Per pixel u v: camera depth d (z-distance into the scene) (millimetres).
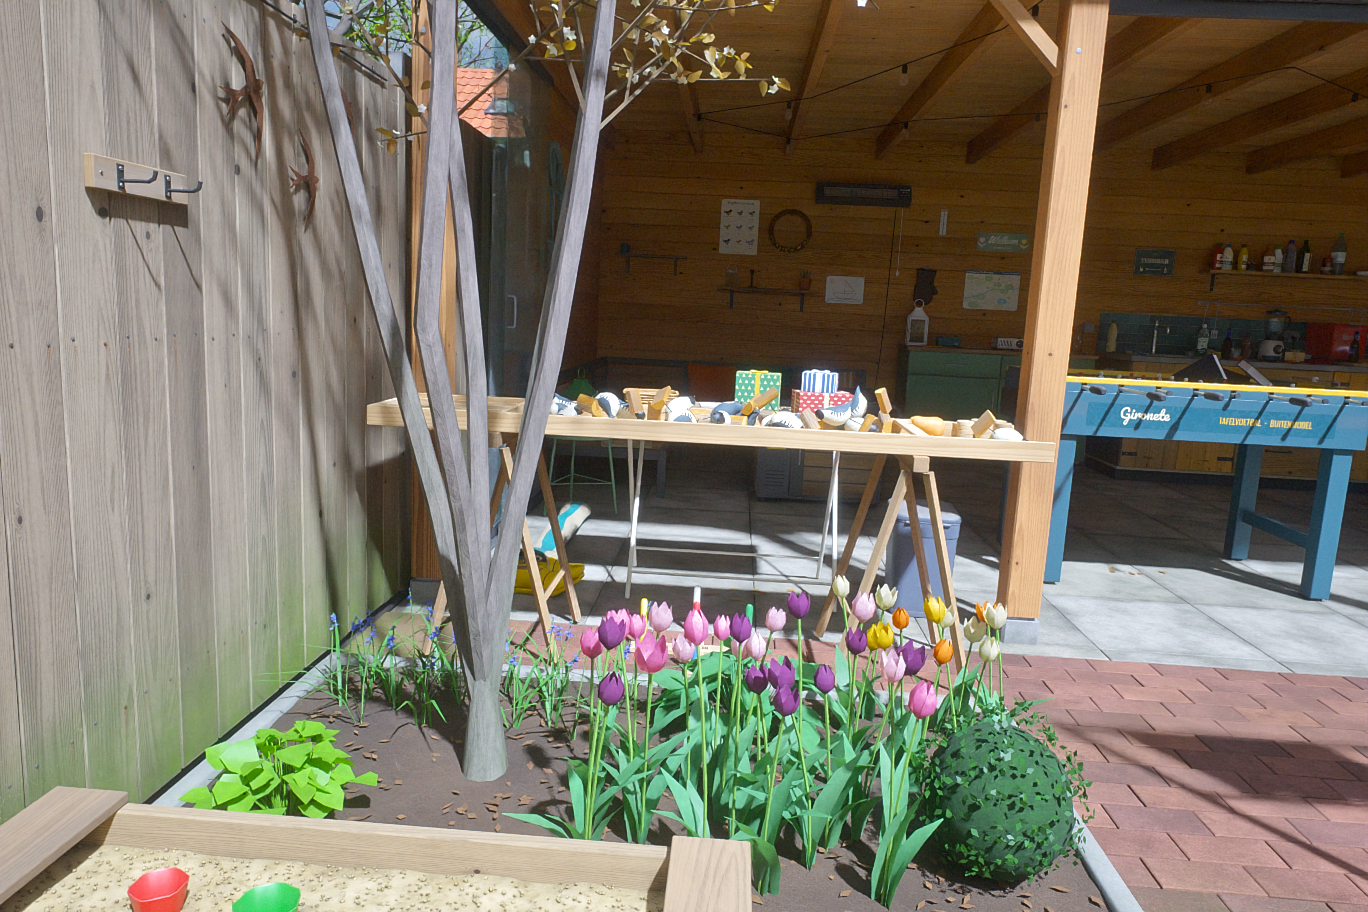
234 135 2074
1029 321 3055
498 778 2061
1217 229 6865
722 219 7079
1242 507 4383
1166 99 5138
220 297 2051
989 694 2274
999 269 7009
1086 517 5275
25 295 1490
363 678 2412
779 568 3926
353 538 2856
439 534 1994
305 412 2487
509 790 2012
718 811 1930
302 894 1423
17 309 1475
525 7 4067
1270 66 4125
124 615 1783
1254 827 2049
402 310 3166
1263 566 4355
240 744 1827
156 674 1895
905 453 2576
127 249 1731
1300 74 4687
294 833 1507
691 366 7121
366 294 2852
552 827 1683
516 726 2301
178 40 1848
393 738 2216
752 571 3868
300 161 2380
